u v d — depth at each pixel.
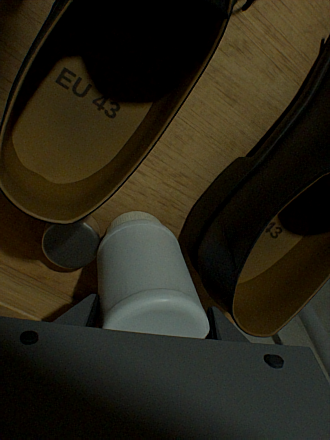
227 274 0.215
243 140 0.259
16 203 0.154
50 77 0.191
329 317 0.660
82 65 0.193
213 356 0.132
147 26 0.193
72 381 0.111
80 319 0.173
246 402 0.112
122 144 0.211
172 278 0.190
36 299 0.257
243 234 0.214
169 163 0.255
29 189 0.191
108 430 0.097
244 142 0.260
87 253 0.251
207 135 0.252
